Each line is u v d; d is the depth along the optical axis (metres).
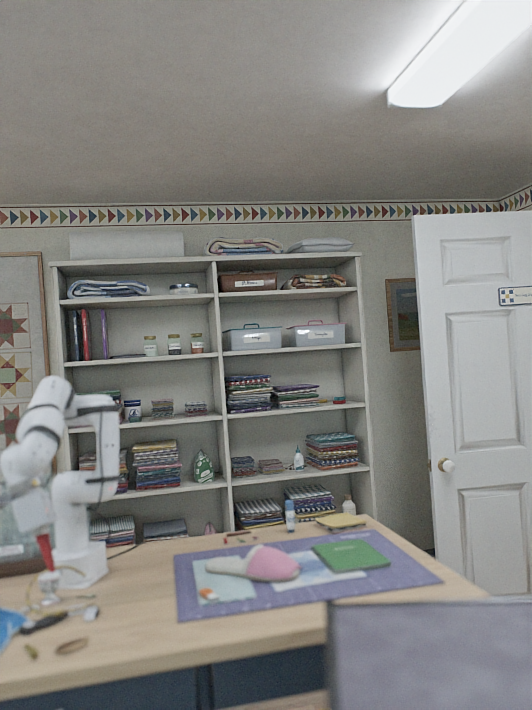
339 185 3.188
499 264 2.702
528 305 2.715
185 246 3.300
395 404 3.547
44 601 1.392
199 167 2.739
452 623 0.824
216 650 1.138
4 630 1.226
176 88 1.946
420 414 3.580
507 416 2.698
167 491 2.906
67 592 1.463
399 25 1.664
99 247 2.928
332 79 1.960
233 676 1.171
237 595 1.354
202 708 1.175
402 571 1.438
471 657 0.731
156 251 3.005
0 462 1.344
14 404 3.070
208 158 2.628
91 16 1.521
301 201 3.446
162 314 3.242
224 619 1.246
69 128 2.203
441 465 2.645
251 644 1.153
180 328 3.262
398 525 3.537
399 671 0.711
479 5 1.509
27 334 3.090
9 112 2.036
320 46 1.746
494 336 2.695
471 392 2.678
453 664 0.718
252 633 1.172
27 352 3.089
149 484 2.918
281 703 2.470
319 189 3.237
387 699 0.656
